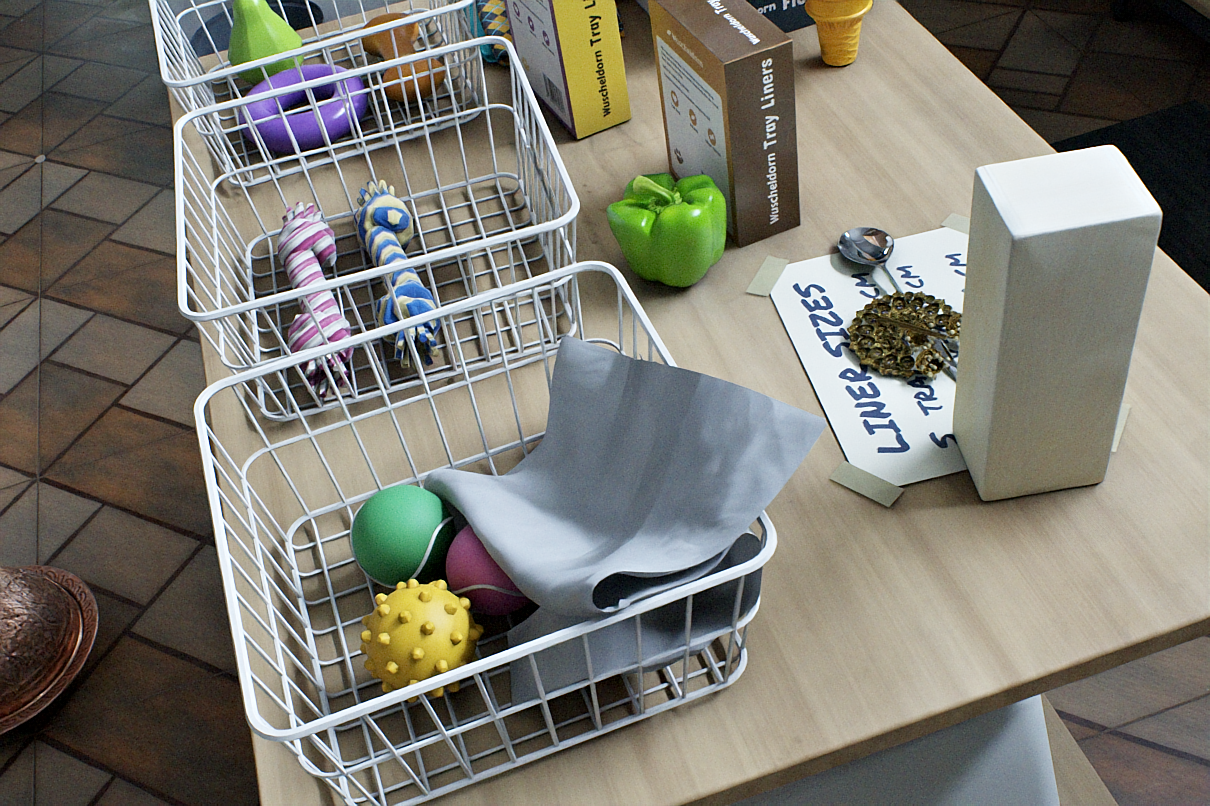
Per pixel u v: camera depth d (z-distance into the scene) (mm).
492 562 767
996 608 767
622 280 822
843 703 737
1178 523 791
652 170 1127
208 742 1715
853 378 914
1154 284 940
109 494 2070
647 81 1229
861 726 725
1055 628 752
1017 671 735
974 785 1043
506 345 993
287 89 1053
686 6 983
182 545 1970
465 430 934
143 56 3105
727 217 1032
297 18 2605
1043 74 2527
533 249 1072
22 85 3087
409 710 774
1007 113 1113
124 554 1974
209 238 1004
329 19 2695
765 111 959
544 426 926
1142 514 799
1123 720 1555
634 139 1164
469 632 745
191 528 1993
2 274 2545
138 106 2938
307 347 958
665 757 728
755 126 964
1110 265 693
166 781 1682
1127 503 807
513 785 729
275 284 1079
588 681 684
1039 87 2498
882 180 1071
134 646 1846
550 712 759
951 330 904
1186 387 867
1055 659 737
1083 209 681
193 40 2522
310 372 941
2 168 2830
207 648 1825
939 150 1089
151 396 2224
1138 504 805
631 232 962
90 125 2908
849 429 880
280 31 1272
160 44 1138
